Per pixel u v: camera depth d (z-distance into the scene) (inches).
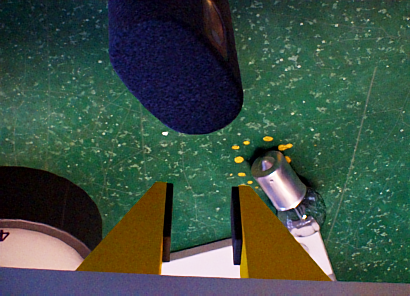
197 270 18.31
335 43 14.93
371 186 17.37
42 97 15.23
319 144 16.49
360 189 17.40
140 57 8.36
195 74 8.55
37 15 14.09
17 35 14.31
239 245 9.91
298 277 8.85
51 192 16.15
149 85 8.59
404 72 15.47
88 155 16.23
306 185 17.20
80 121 15.66
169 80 8.57
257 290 7.27
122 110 15.57
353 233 18.28
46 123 15.63
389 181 17.31
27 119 15.53
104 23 14.30
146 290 7.19
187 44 8.30
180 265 18.15
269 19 14.50
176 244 18.08
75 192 16.58
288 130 16.19
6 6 13.92
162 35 8.21
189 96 8.73
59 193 16.25
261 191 17.22
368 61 15.24
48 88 15.11
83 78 15.02
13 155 16.08
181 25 8.15
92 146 16.09
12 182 16.00
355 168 16.99
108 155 16.27
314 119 16.06
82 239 16.03
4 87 15.01
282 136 16.28
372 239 18.46
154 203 10.39
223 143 16.28
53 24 14.23
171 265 18.13
